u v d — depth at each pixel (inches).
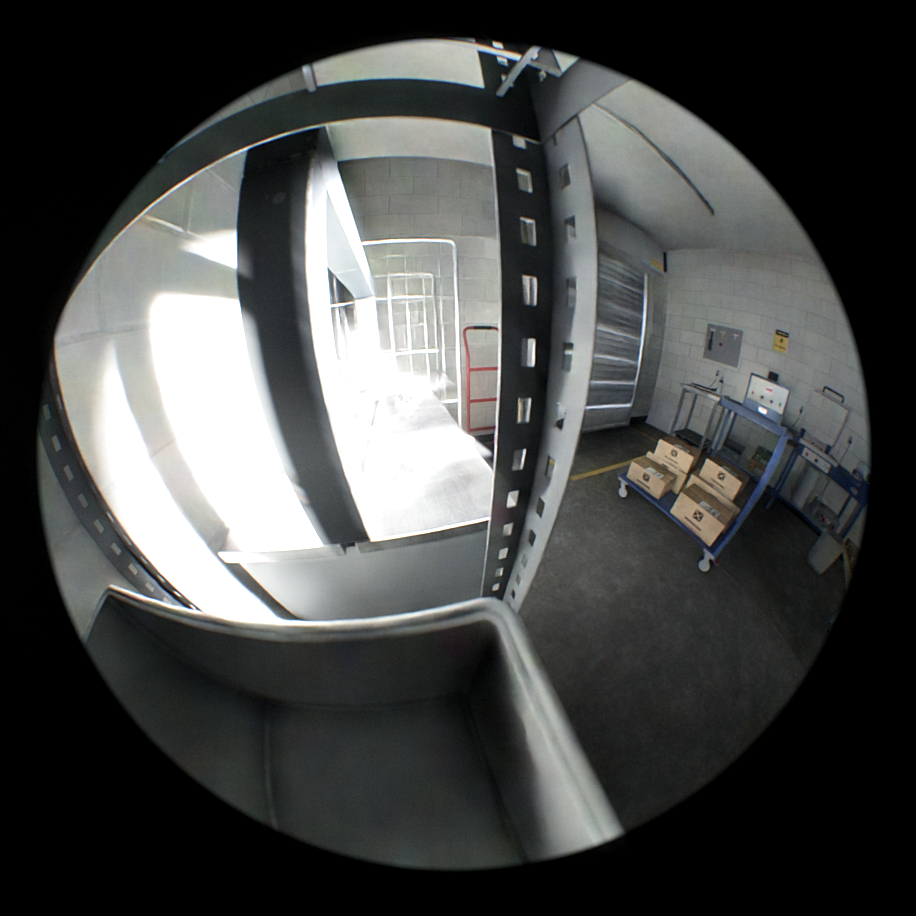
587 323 3.60
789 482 30.65
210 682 3.15
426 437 25.94
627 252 53.95
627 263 66.40
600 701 17.31
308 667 3.28
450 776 3.67
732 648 12.76
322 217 5.77
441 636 3.32
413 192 42.19
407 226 48.63
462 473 19.21
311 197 4.22
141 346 4.48
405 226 48.49
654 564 36.86
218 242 8.07
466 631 3.44
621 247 52.69
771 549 23.66
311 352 7.40
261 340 6.46
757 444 48.38
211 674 3.45
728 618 18.29
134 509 4.41
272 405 7.82
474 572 18.84
